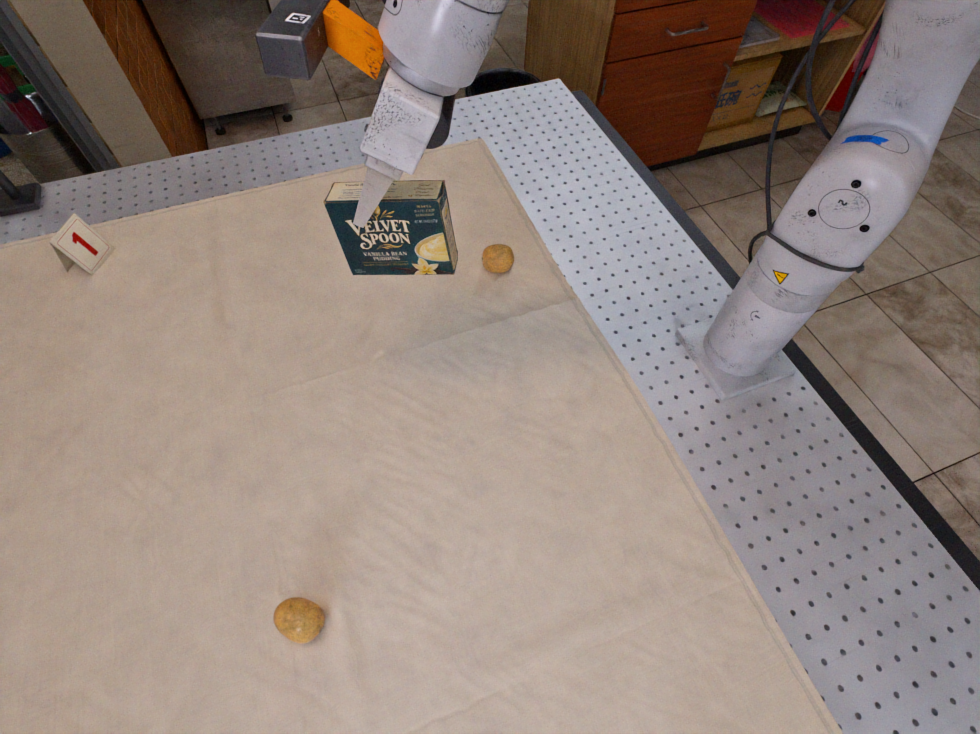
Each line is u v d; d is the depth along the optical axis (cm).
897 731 51.7
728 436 68.4
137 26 170.3
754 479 65.3
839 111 244.7
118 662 53.6
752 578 59.1
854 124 49.7
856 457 67.2
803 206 50.7
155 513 61.8
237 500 62.7
